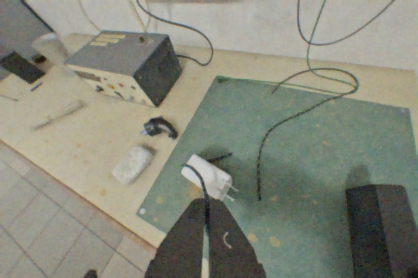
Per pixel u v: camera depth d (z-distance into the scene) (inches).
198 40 18.92
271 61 15.94
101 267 38.62
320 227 8.35
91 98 17.56
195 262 3.64
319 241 8.06
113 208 10.75
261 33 15.21
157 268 3.45
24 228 46.87
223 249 4.27
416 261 5.57
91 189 11.76
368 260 6.68
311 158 10.27
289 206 9.07
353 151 10.07
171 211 9.96
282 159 10.53
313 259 7.75
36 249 43.24
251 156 10.99
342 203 8.74
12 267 41.84
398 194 6.65
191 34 18.60
